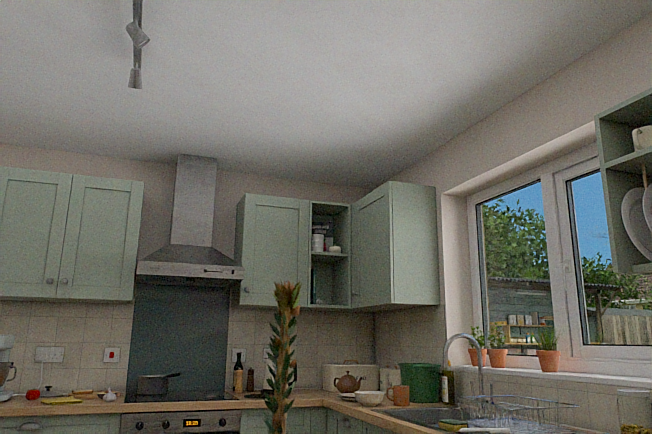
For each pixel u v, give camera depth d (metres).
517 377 2.283
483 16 1.868
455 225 3.034
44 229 2.839
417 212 3.022
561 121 2.189
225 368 3.297
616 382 1.827
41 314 3.007
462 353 2.855
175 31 1.981
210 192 3.281
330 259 3.581
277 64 2.209
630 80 1.885
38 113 2.719
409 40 2.022
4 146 3.149
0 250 2.742
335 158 3.333
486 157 2.662
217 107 2.624
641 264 1.522
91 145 3.160
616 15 1.853
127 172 3.369
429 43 2.040
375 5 1.814
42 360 2.930
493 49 2.076
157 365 3.161
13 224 2.791
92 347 3.060
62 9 1.857
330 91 2.441
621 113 1.609
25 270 2.761
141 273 2.795
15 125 2.876
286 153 3.255
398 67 2.221
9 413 2.339
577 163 2.324
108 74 2.310
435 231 3.036
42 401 2.513
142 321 3.188
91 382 3.017
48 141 3.104
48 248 2.817
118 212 2.995
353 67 2.226
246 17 1.890
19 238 2.786
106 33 2.000
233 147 3.165
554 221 2.412
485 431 1.702
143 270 2.802
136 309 3.192
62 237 2.854
